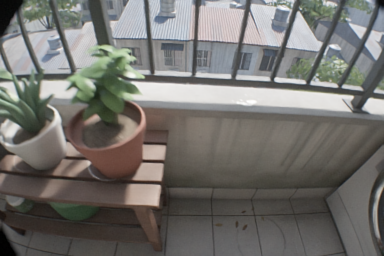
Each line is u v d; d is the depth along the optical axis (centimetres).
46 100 37.5
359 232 69.0
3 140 36.6
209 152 67.4
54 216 64.9
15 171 42.6
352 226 73.6
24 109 33.3
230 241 78.7
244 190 86.4
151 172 46.2
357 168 78.0
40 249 68.1
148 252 73.4
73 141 36.5
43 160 41.2
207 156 69.1
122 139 38.7
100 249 72.1
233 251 75.9
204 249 75.9
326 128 59.7
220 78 50.9
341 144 65.7
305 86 52.8
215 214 86.7
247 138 62.4
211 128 58.9
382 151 62.5
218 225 83.1
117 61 31.4
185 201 90.1
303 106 56.6
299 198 94.6
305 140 63.7
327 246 77.9
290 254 75.6
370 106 60.6
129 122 42.3
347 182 79.3
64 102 50.4
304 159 71.6
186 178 79.7
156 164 48.0
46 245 69.8
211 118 55.9
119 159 38.0
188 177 79.1
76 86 34.1
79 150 34.1
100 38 42.0
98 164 38.2
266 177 80.2
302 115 54.0
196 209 87.7
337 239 80.0
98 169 41.3
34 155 38.6
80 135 38.5
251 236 80.6
